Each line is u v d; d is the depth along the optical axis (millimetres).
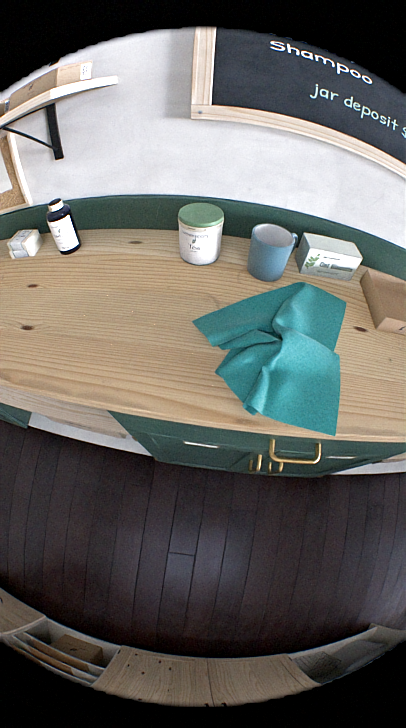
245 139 363
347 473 1091
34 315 459
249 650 714
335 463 728
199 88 252
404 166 279
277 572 965
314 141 331
